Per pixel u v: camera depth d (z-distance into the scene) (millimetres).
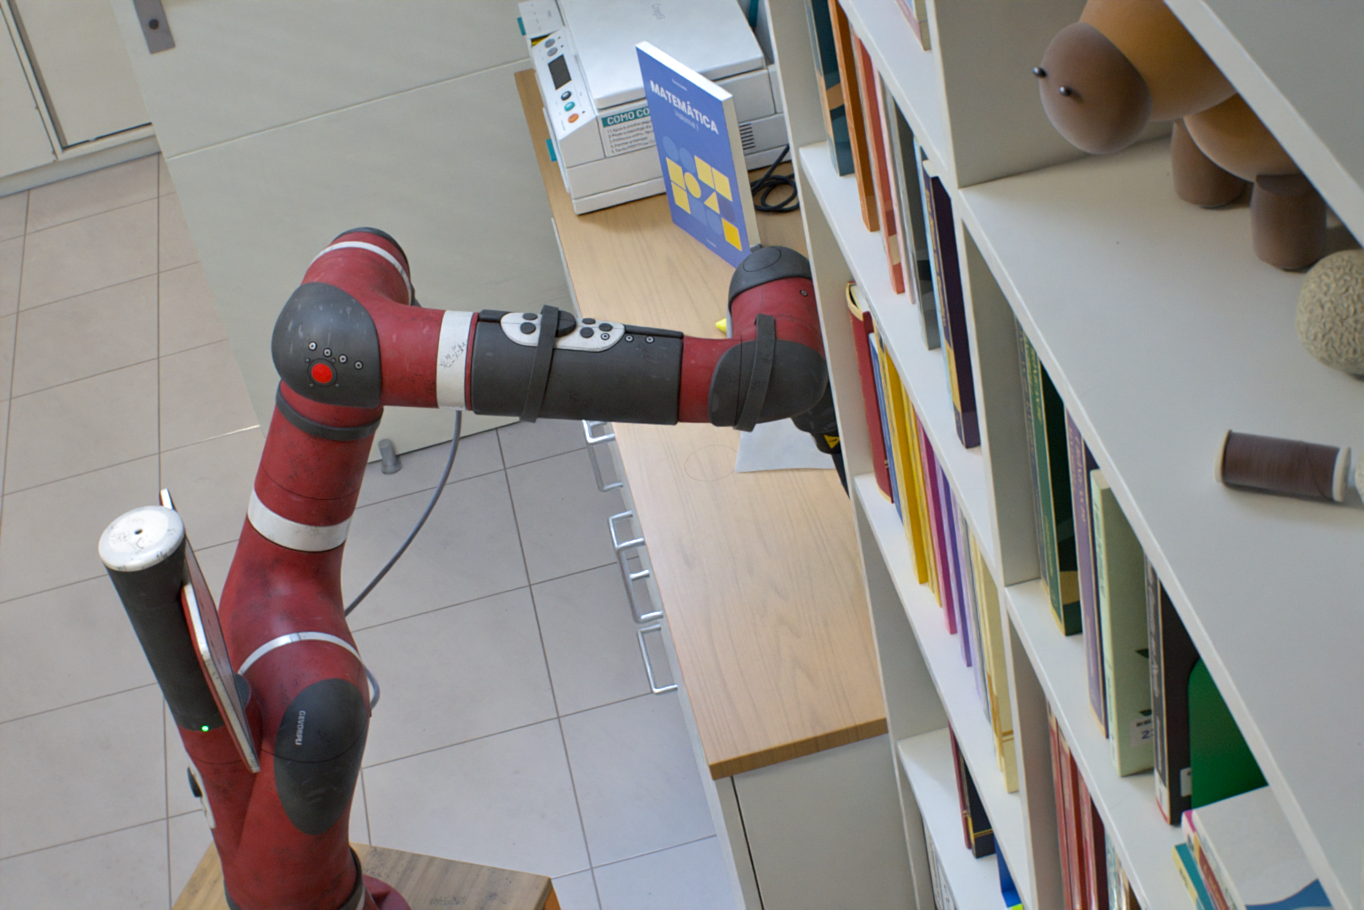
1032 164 1188
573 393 1976
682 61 3032
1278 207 1060
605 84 3021
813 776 2324
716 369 1971
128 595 2015
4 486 4181
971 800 2031
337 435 2202
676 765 3330
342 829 2215
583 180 3069
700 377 1974
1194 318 1068
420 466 3994
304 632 2220
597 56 3086
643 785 3311
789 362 1983
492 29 3564
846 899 2451
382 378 1980
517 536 3798
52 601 3890
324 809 2169
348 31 3514
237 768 2152
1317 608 908
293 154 3623
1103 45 1005
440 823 3324
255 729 2152
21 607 3893
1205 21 697
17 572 3971
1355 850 810
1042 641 1326
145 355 4432
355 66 3553
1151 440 1007
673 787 3297
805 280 2076
